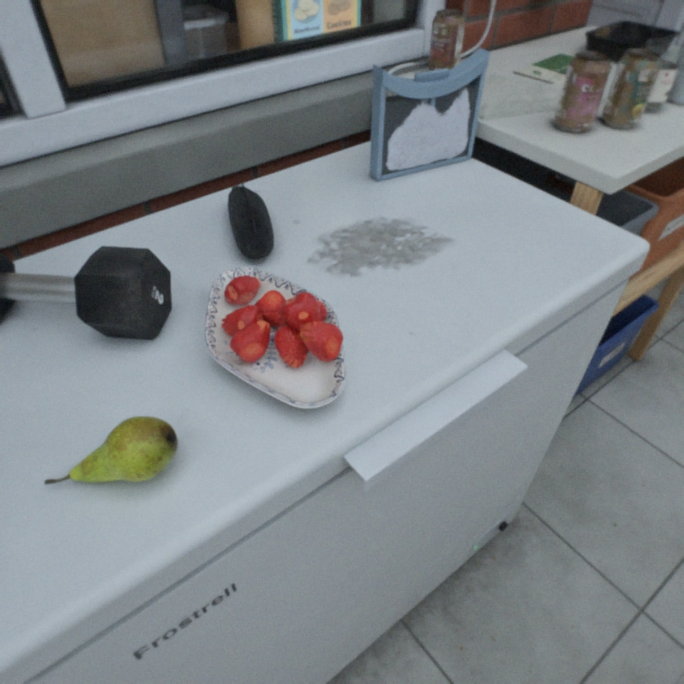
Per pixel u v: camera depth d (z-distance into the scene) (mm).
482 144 1321
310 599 694
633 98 862
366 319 620
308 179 872
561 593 1209
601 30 1232
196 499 452
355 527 646
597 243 736
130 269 540
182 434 501
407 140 838
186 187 938
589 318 759
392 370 561
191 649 551
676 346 1799
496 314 626
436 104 822
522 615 1175
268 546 525
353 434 505
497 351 600
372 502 634
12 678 377
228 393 538
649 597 1201
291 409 523
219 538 448
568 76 845
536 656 1115
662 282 2059
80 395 536
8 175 784
